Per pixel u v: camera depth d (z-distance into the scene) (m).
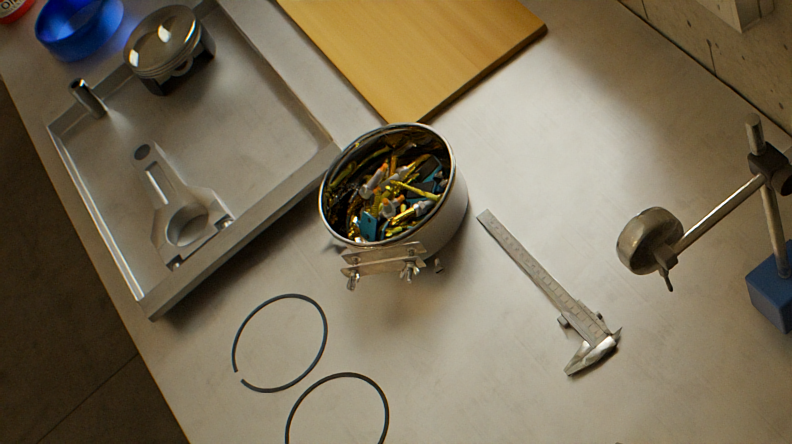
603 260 1.125
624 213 1.147
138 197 1.301
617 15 1.279
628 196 1.155
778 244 0.960
